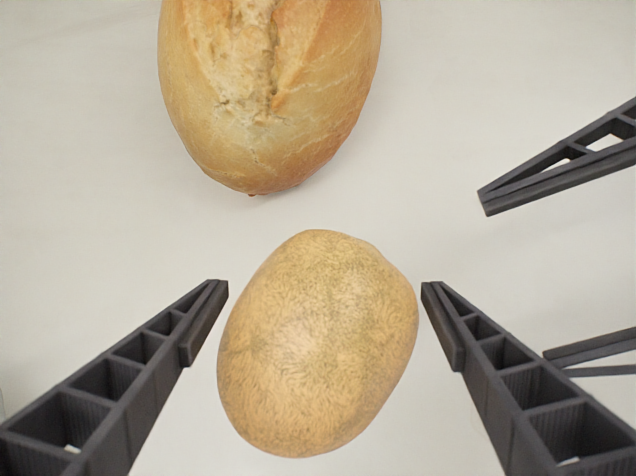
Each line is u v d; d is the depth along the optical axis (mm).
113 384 76
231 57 180
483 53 263
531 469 54
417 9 276
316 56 181
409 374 201
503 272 216
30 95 263
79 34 278
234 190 236
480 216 227
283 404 85
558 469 51
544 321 207
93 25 280
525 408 74
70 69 268
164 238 228
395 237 224
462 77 257
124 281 220
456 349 81
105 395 76
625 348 83
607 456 53
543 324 207
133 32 277
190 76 186
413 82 257
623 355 201
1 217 235
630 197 228
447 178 235
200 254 224
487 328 88
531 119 246
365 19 197
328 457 190
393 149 242
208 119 191
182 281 220
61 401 66
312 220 229
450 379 200
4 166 246
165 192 237
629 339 84
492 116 247
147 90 261
